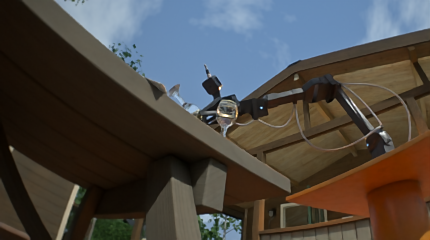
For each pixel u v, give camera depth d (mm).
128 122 312
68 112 296
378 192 528
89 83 248
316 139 4154
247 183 472
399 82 2769
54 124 326
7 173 252
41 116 308
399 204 475
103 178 521
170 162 357
